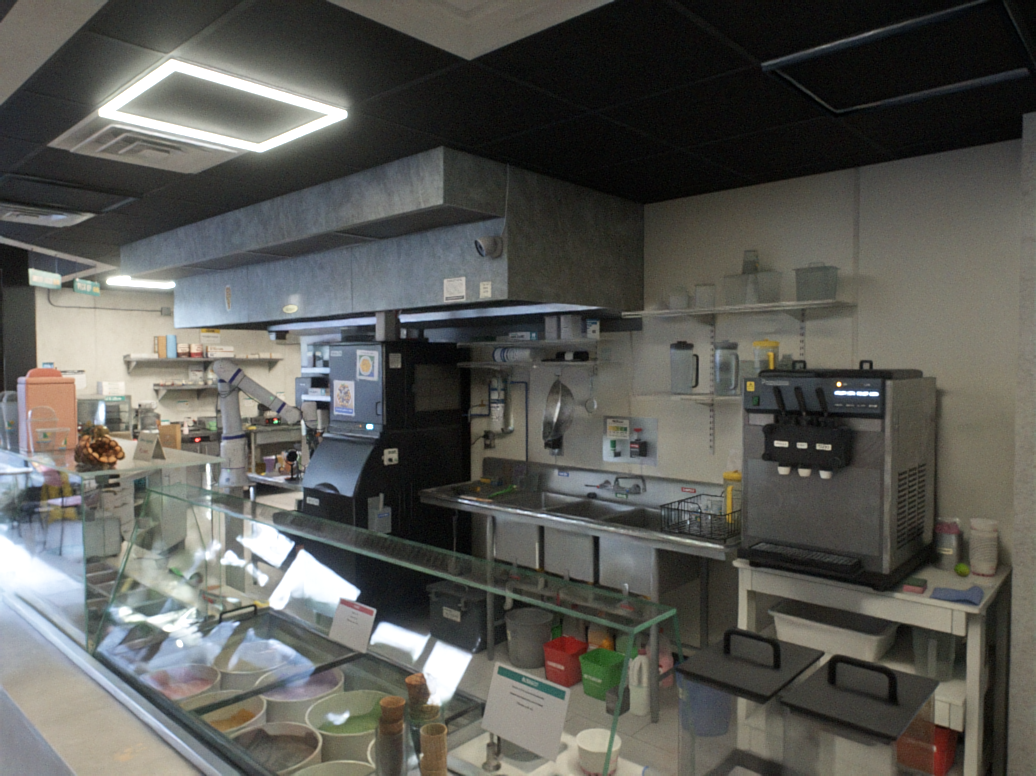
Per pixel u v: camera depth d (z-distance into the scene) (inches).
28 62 82.86
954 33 77.47
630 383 164.30
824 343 135.05
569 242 141.25
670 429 157.77
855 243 130.72
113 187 143.11
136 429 347.07
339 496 172.01
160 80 89.40
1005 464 116.38
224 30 76.18
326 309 167.64
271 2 70.34
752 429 113.96
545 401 181.64
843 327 132.66
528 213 132.30
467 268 135.50
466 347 200.41
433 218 130.51
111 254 228.67
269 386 398.84
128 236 197.57
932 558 115.47
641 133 110.74
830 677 30.34
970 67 86.43
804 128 108.89
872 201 128.62
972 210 118.35
